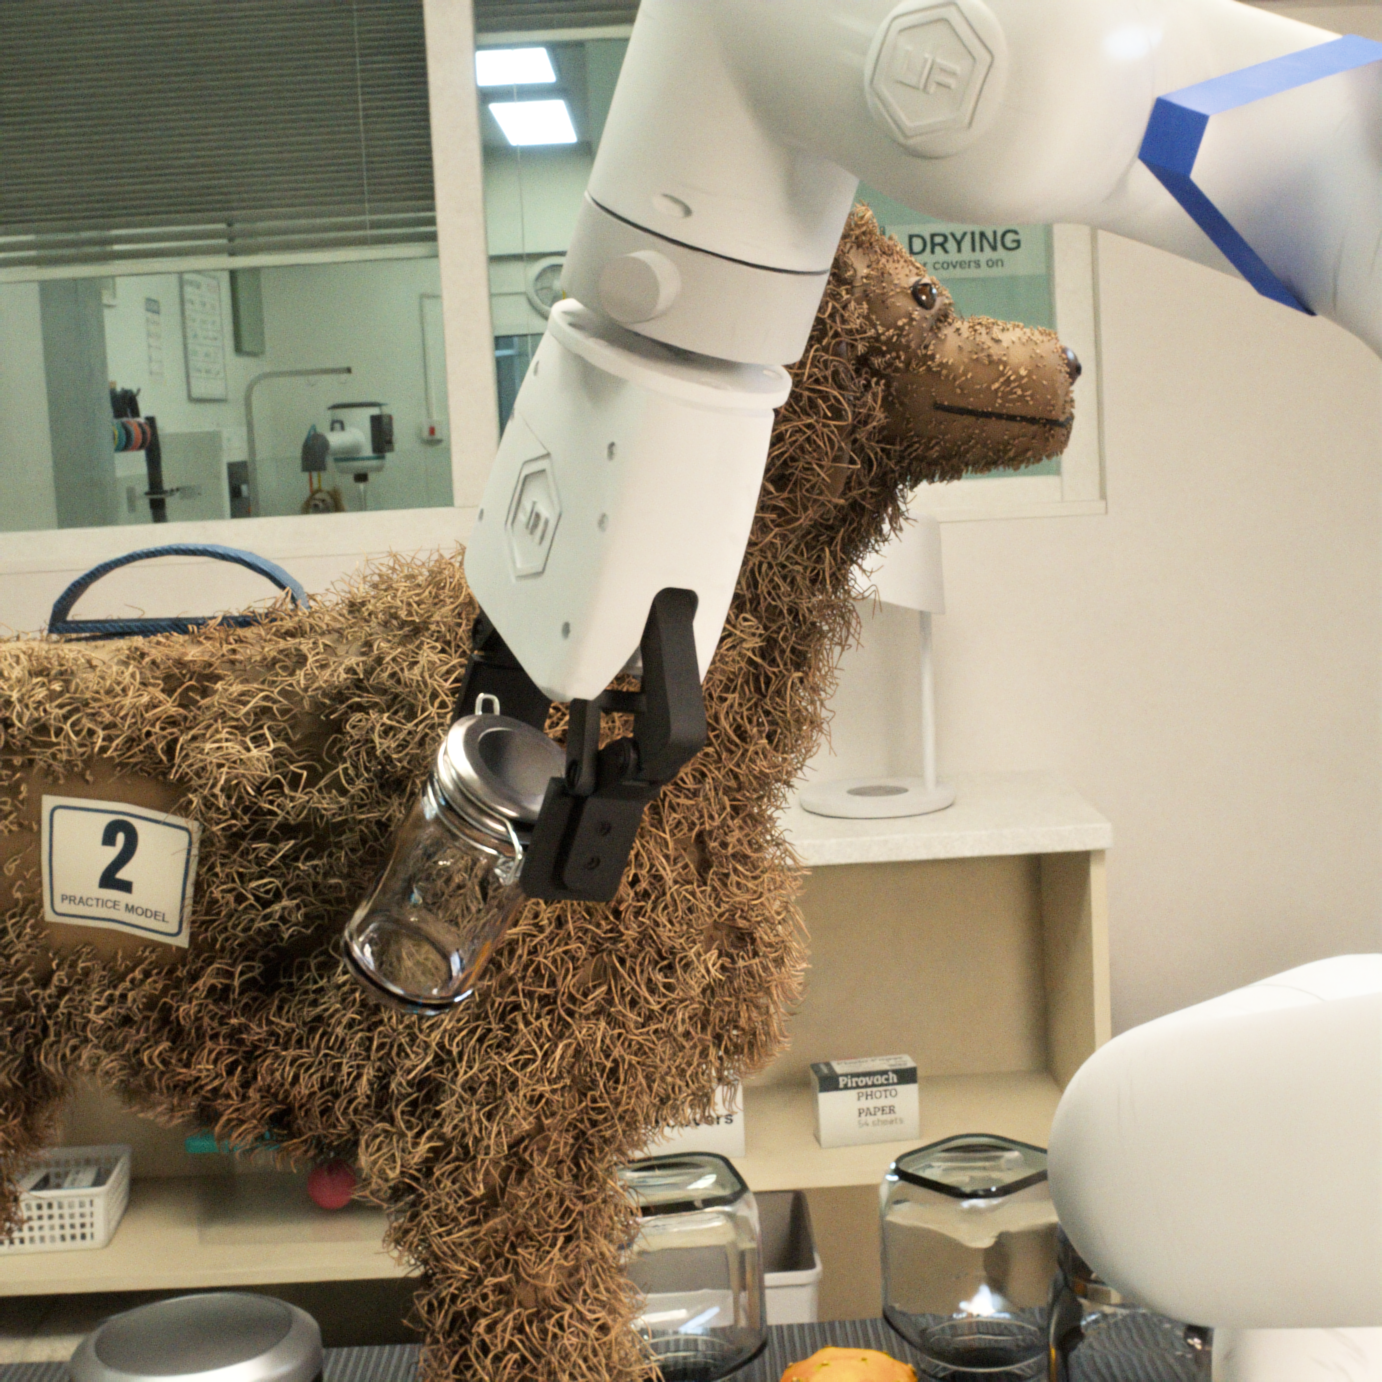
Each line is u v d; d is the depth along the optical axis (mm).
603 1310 882
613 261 600
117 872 845
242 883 833
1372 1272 607
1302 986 716
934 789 2617
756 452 634
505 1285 856
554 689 643
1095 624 2800
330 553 2770
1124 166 582
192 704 857
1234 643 2806
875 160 564
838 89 564
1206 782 2827
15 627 2772
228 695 838
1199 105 567
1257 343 2762
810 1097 2789
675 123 600
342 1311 2875
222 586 2772
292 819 840
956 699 2808
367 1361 1231
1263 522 2789
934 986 2839
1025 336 860
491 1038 827
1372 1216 601
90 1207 2584
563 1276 866
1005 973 2839
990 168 543
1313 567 2797
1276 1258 630
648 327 617
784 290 621
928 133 545
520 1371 851
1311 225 612
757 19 578
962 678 2805
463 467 2797
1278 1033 632
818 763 2814
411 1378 1206
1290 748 2824
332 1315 2875
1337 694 2817
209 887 842
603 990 845
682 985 854
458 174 2754
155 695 861
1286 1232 625
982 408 851
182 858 841
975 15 534
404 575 903
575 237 636
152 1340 802
